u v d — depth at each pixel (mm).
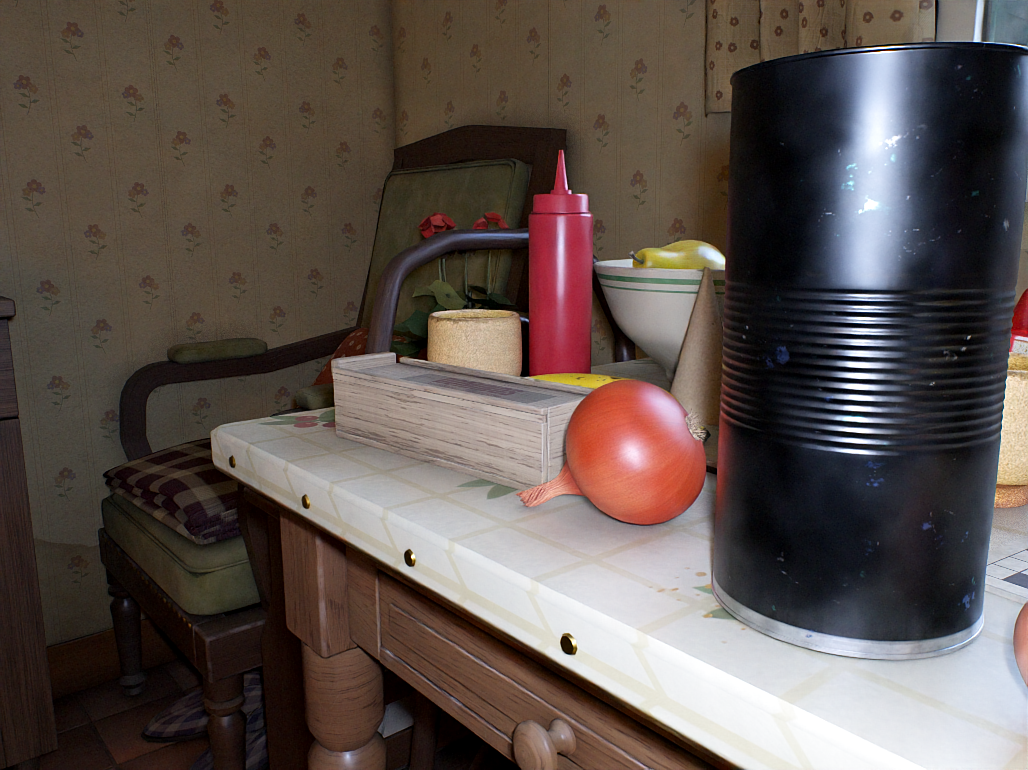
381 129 1917
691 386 631
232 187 1718
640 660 306
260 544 1174
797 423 286
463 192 1558
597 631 322
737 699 274
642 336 744
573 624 332
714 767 361
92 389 1602
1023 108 265
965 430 277
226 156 1702
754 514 305
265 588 1199
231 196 1720
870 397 273
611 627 318
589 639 326
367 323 1760
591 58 1444
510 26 1592
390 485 486
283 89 1758
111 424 1632
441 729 1187
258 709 1476
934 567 283
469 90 1710
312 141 1815
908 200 260
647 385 413
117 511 1455
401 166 1831
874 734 247
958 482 279
